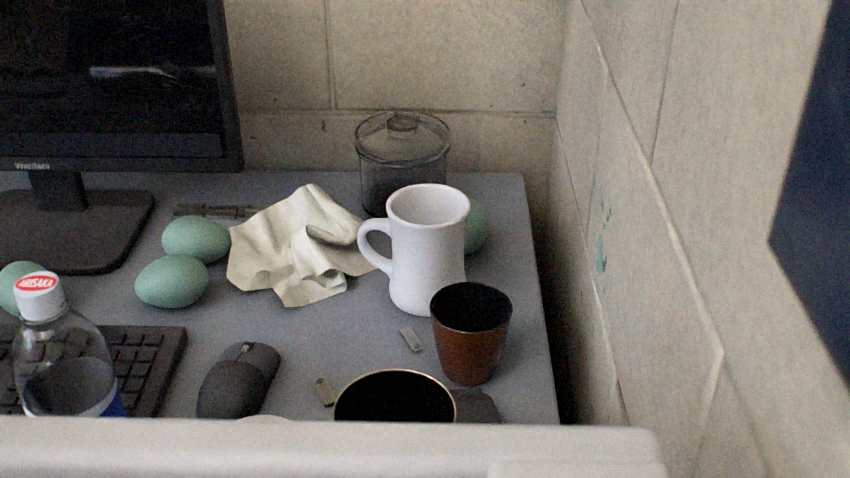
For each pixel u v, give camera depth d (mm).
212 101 951
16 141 983
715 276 475
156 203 1124
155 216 1097
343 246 1038
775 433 386
